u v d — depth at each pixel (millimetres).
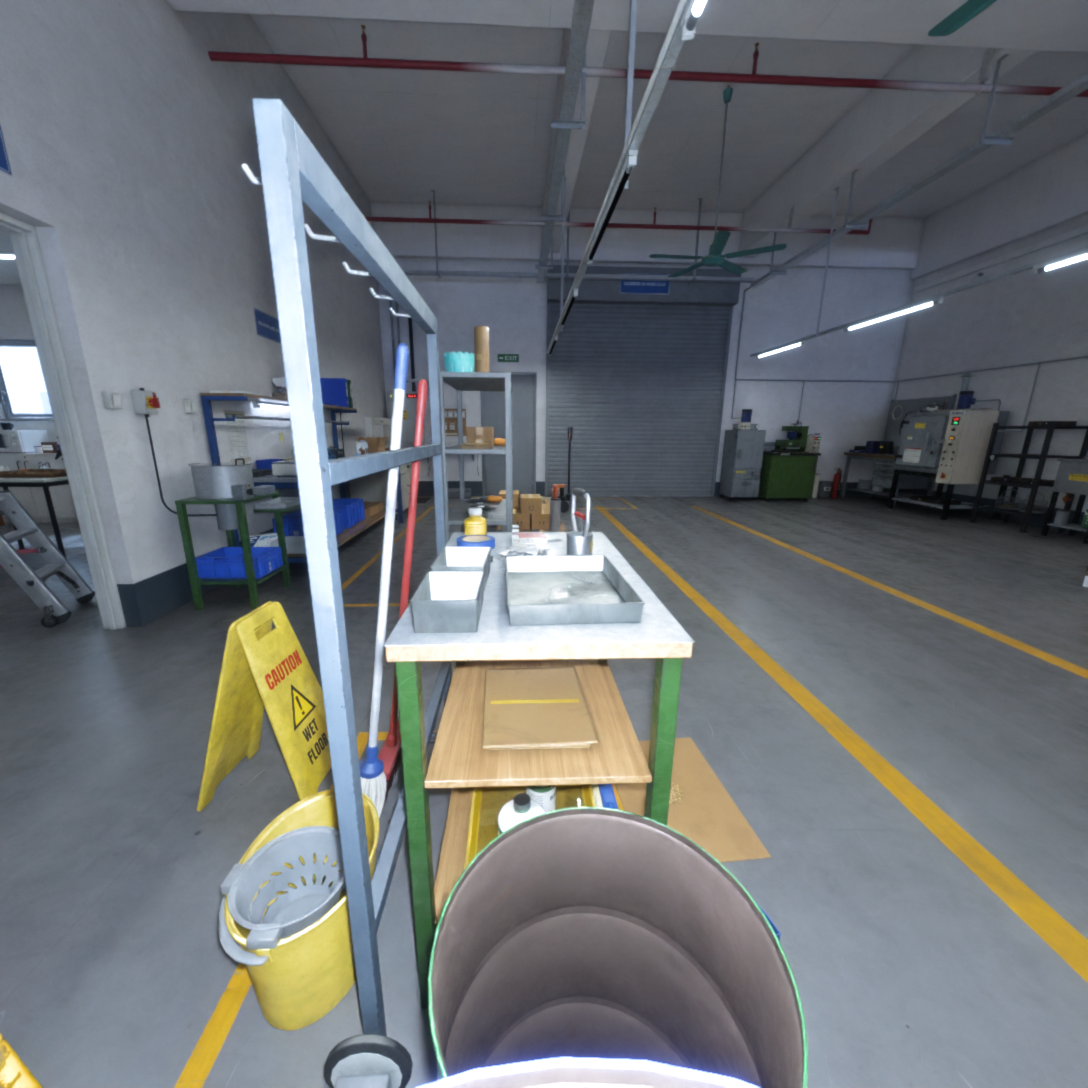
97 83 2469
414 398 7711
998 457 6366
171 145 2998
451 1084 198
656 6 2974
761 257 7506
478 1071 201
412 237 7223
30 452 5713
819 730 1841
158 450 2881
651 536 5235
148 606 2799
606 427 8093
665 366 7906
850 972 1015
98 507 2570
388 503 1110
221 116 3509
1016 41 3218
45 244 2259
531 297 7586
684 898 661
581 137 4466
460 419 3784
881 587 3558
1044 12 2995
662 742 813
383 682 2167
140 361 2745
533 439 8132
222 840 1329
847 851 1309
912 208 7149
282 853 999
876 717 1928
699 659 2409
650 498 8226
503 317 7641
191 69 3186
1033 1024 928
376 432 7357
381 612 1176
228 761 1508
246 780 1556
